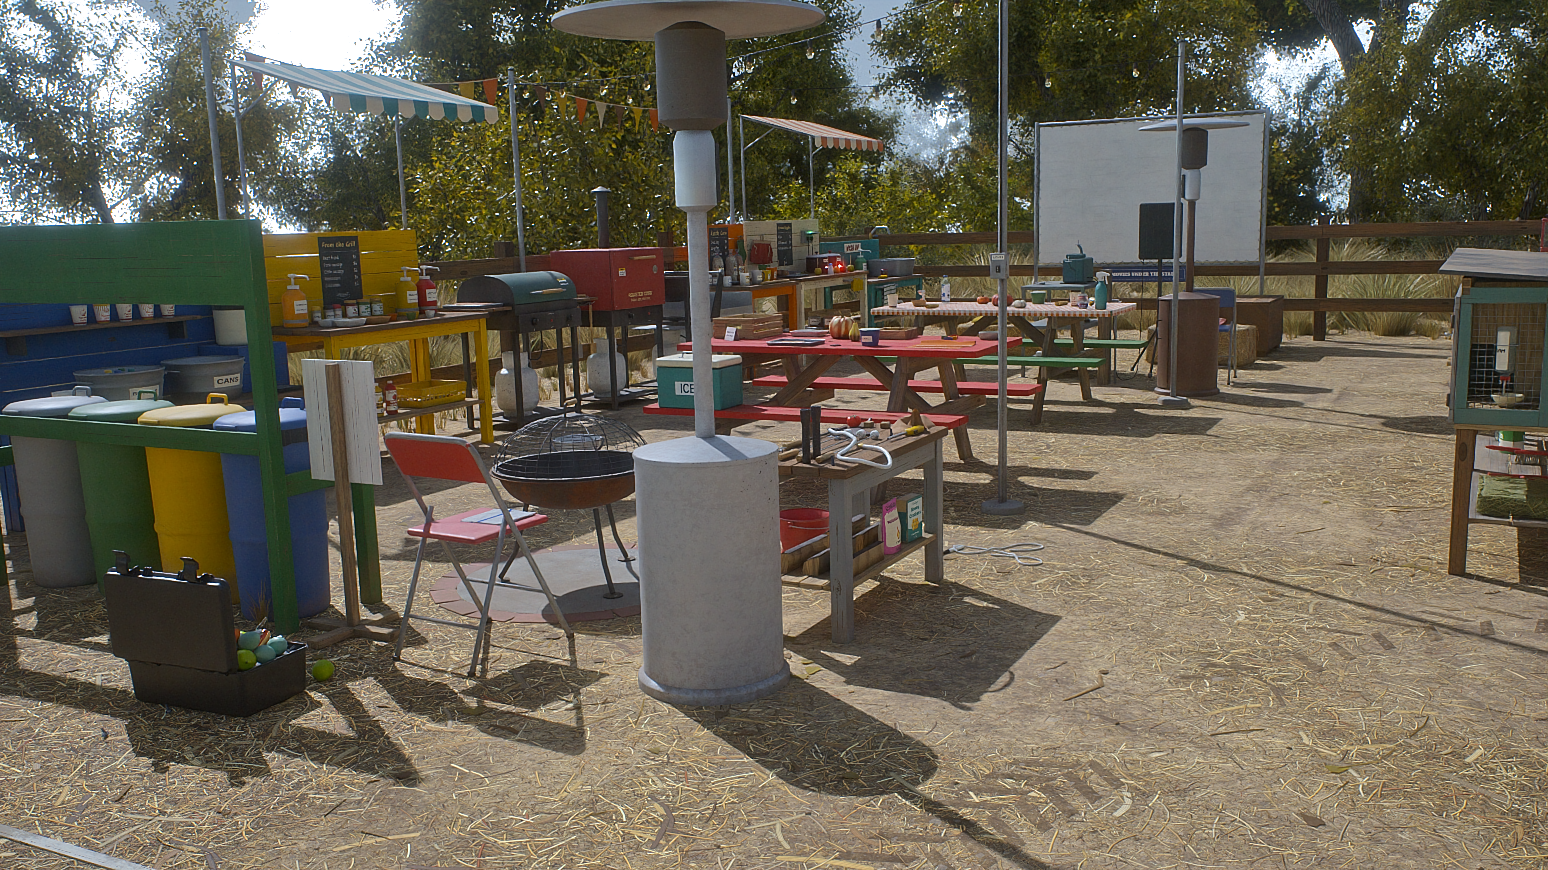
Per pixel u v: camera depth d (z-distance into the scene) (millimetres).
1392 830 3147
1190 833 3155
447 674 4414
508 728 3913
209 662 4012
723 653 4058
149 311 7235
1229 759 3568
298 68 8190
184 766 3723
